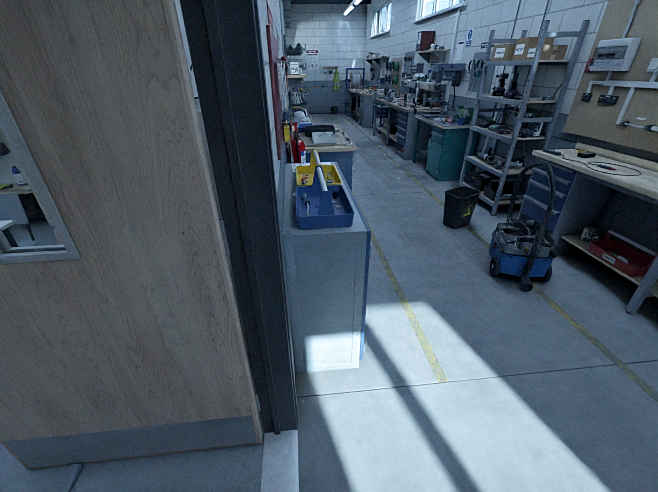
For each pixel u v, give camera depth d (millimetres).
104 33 663
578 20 2923
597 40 2713
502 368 1850
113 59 686
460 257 2924
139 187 830
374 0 9580
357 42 10978
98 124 746
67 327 1031
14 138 739
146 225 884
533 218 3087
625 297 2399
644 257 2415
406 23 7134
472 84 4599
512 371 1831
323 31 10713
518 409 1629
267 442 1495
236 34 730
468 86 4707
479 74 4392
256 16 736
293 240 1388
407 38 7128
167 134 773
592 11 2784
